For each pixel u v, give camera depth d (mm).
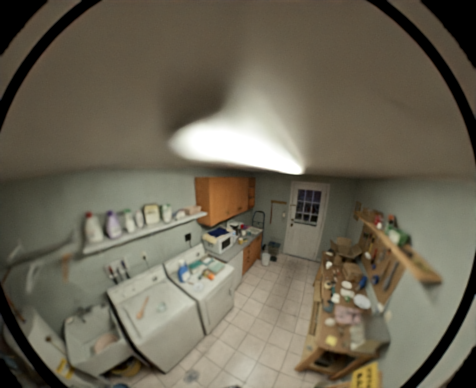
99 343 588
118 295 940
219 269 1628
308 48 75
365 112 157
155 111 219
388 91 83
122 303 942
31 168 268
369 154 417
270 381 791
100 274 935
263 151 347
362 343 482
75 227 744
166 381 713
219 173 2405
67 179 654
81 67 54
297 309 1797
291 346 1200
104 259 984
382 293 741
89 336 604
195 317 1166
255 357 1111
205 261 1808
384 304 656
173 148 590
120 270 1092
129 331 693
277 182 3331
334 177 2536
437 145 107
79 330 542
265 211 3677
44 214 500
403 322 348
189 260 1763
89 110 140
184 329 1032
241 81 150
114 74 90
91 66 60
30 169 272
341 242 1881
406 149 227
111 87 111
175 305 1051
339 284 1298
